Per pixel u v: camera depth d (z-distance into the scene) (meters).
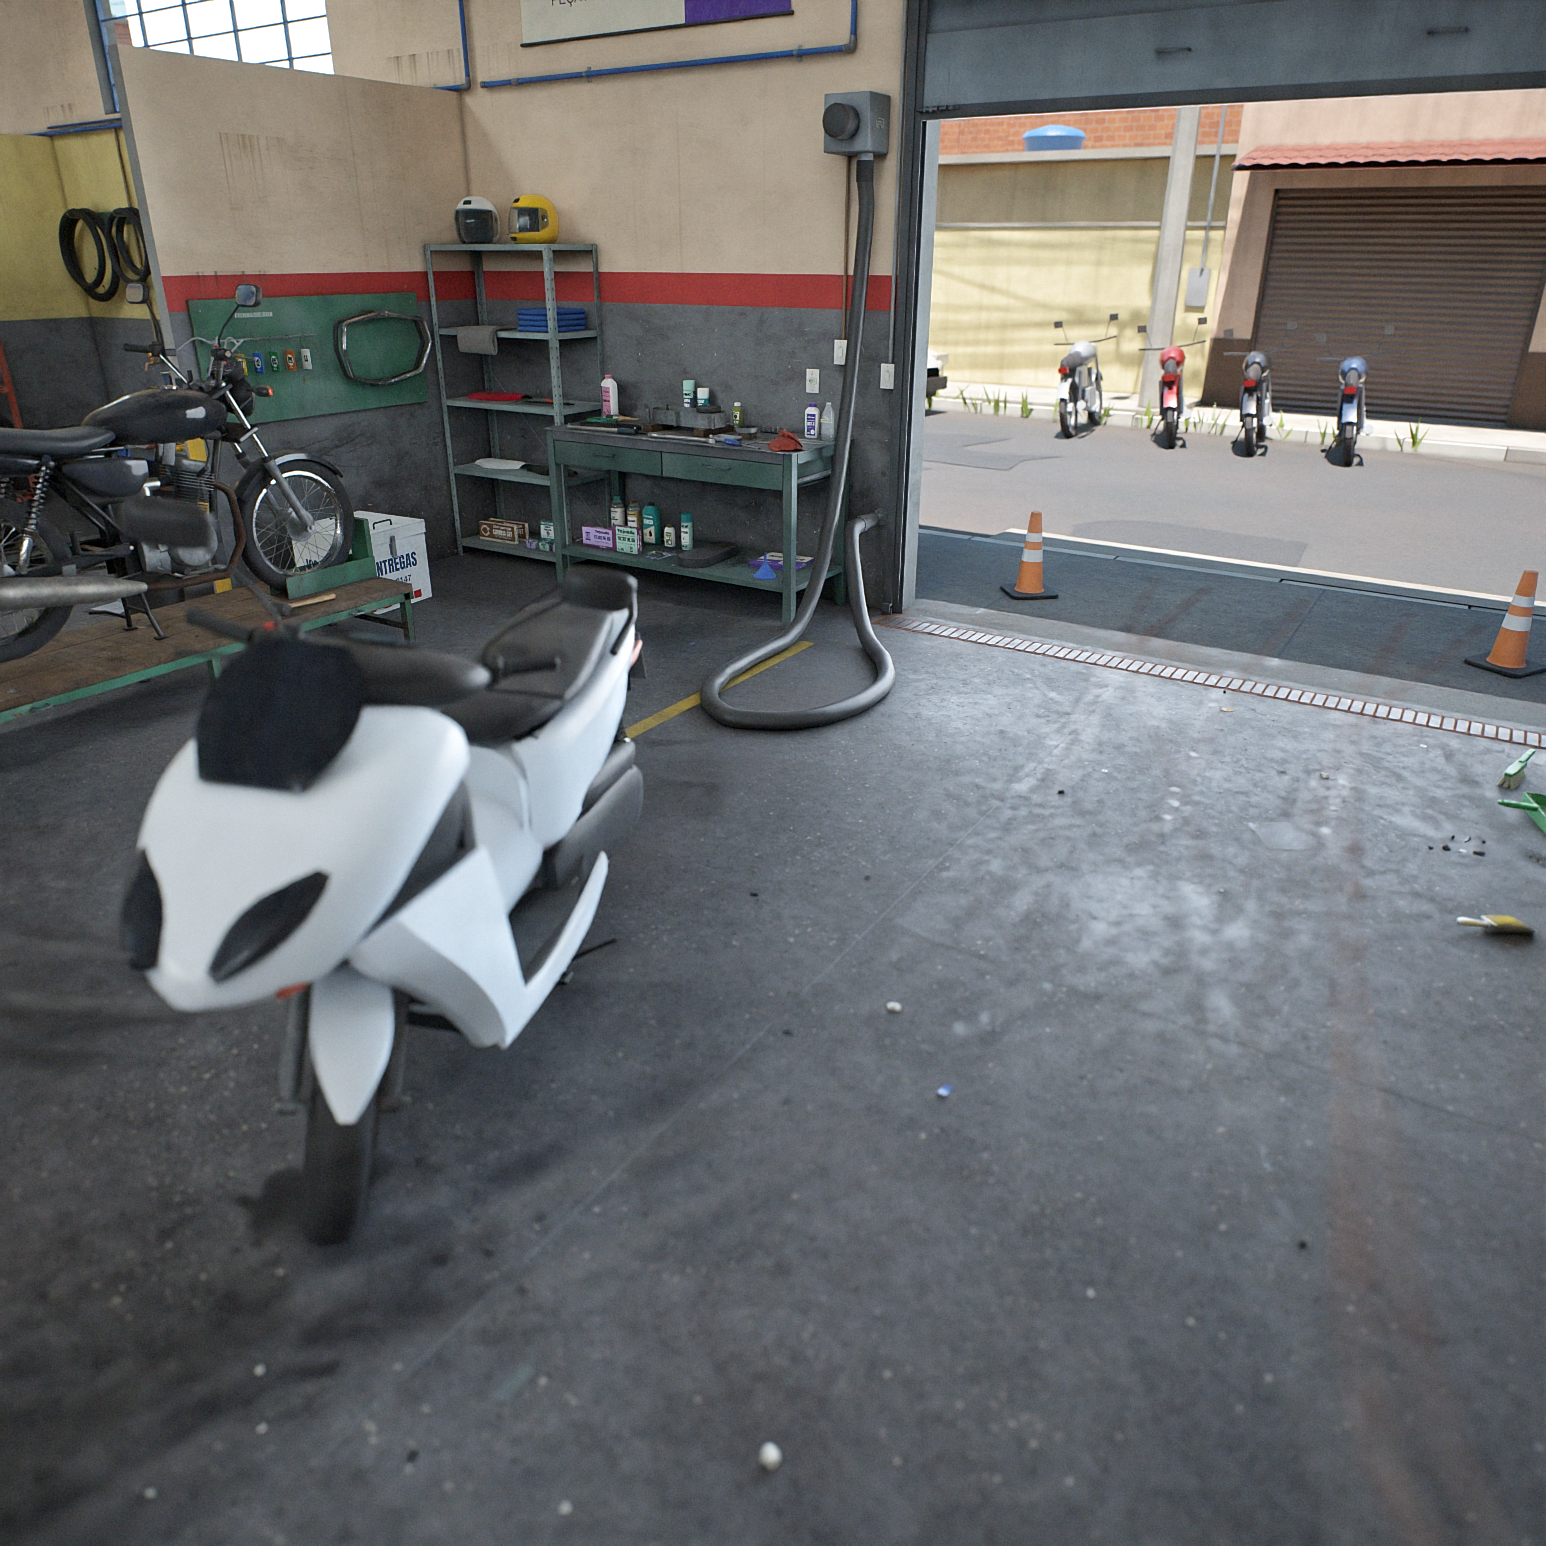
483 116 6.352
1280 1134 2.448
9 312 8.599
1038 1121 2.486
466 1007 2.230
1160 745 4.404
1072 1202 2.272
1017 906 3.310
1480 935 3.172
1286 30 4.196
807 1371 1.923
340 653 1.930
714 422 5.815
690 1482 1.745
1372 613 6.062
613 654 2.995
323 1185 1.929
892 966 3.028
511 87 6.185
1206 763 4.249
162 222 5.178
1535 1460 1.773
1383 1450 1.791
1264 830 3.753
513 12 6.013
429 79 6.464
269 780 1.844
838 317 5.626
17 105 8.662
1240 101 4.350
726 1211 2.248
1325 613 6.056
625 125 5.890
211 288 5.442
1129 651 5.452
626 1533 1.674
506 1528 1.679
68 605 4.341
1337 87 4.169
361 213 6.033
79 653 4.446
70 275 8.902
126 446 4.524
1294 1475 1.755
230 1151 2.388
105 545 4.525
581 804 2.847
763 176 5.578
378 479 6.517
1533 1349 1.958
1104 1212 2.248
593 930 3.184
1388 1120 2.488
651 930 3.185
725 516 6.415
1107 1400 1.874
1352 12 4.070
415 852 1.920
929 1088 2.584
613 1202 2.268
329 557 5.332
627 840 3.673
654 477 6.590
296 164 5.661
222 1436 1.806
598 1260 2.136
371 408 6.367
